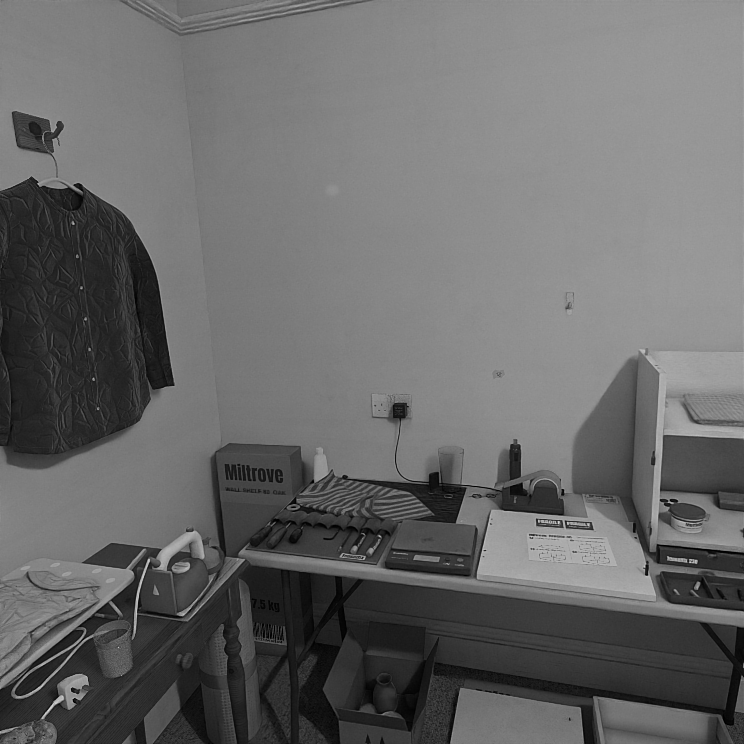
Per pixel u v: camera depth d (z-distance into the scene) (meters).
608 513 1.707
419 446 2.018
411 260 1.892
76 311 1.437
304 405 2.117
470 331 1.883
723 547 1.414
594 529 1.581
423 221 1.855
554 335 1.809
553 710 1.854
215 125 1.994
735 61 1.530
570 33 1.627
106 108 1.641
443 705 1.946
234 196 2.028
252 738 1.847
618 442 1.819
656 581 1.352
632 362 1.758
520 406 1.886
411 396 1.983
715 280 1.648
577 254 1.741
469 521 1.698
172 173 1.936
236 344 2.148
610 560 1.421
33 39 1.405
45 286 1.342
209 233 2.086
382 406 2.018
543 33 1.647
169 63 1.912
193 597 1.306
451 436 1.976
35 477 1.428
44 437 1.322
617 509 1.730
